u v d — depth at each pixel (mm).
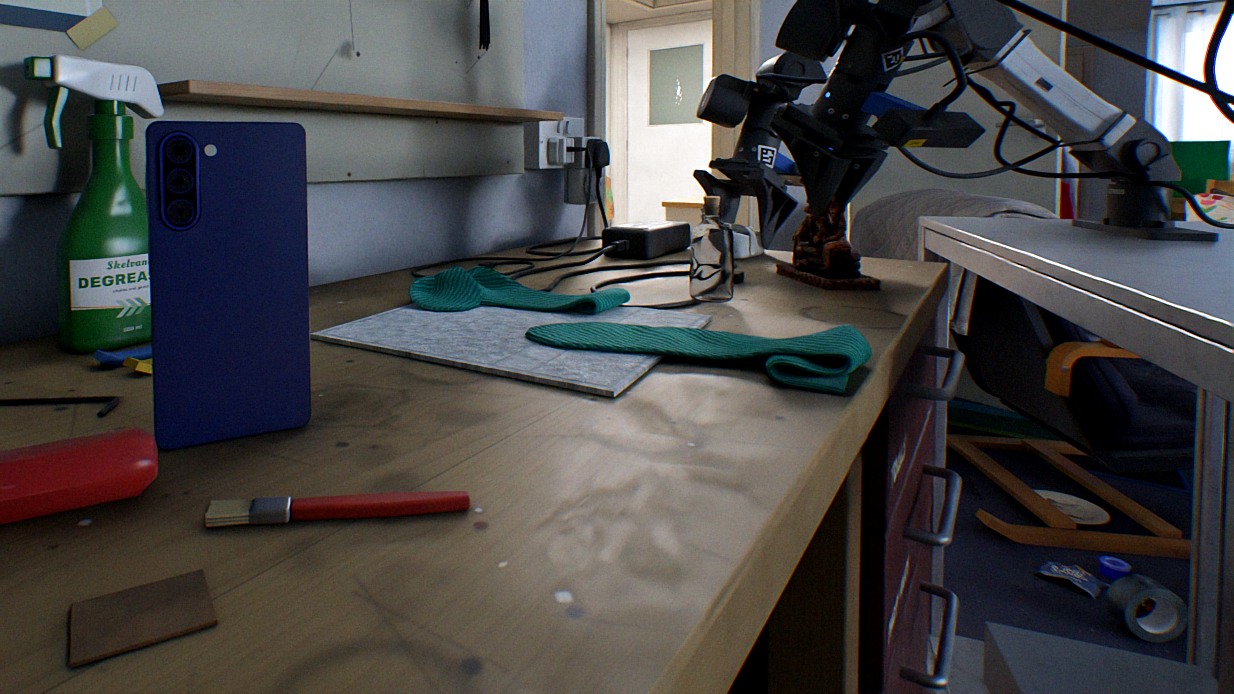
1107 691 983
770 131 986
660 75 5064
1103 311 613
